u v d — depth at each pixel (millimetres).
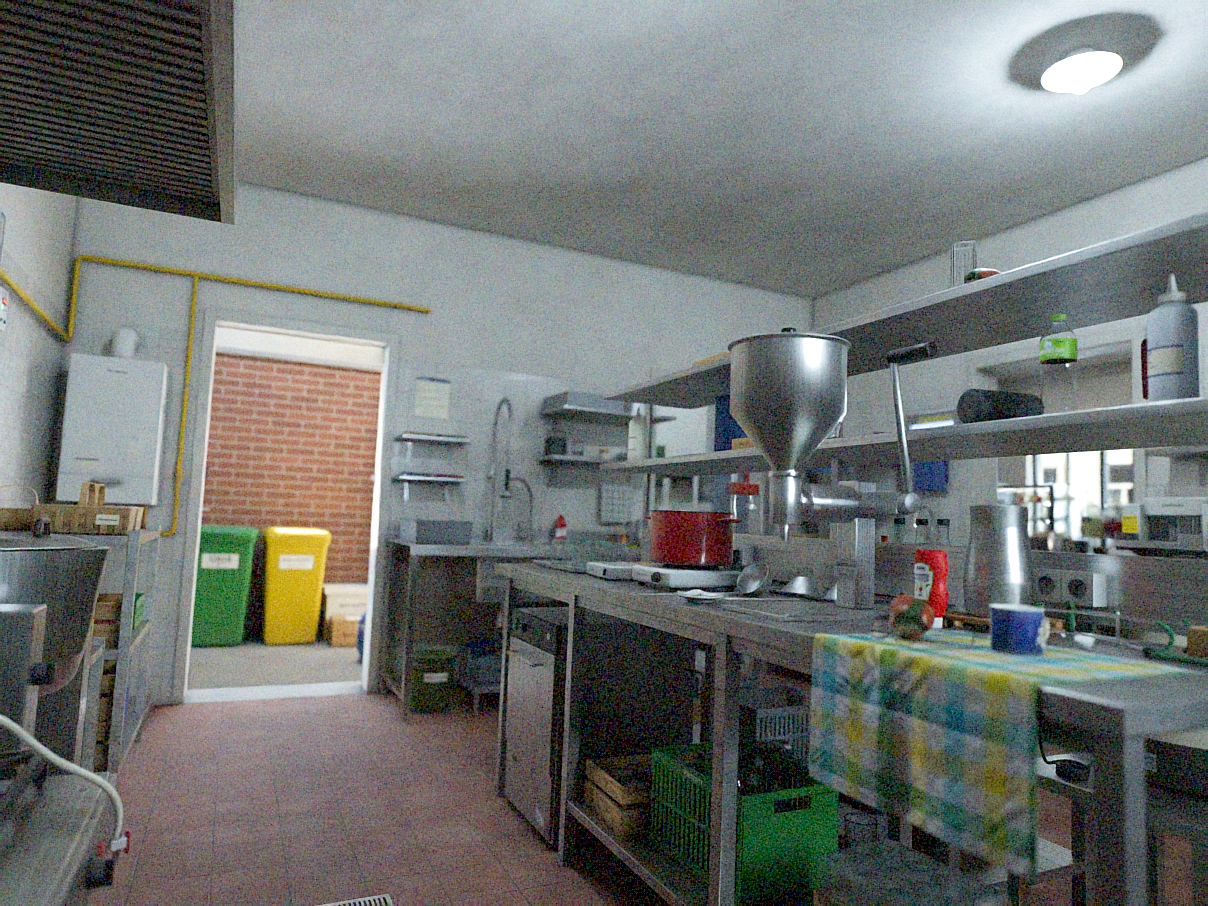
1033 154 3712
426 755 3415
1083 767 1699
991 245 4716
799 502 1669
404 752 3445
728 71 3137
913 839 2198
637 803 2368
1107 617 1536
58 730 2011
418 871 2308
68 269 3993
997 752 1020
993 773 1022
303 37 3028
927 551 1539
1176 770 1614
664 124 3575
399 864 2349
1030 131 3503
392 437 4677
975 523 1591
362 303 4658
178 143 2030
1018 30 2809
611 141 3756
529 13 2827
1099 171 3855
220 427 6307
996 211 4380
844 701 1276
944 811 1083
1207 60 2937
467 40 3004
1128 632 1713
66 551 1725
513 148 3869
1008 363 4560
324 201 4597
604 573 2431
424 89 3364
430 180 4282
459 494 4845
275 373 6510
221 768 3137
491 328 5001
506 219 4799
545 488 5097
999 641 1232
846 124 3509
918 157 3789
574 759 2411
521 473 5031
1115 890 928
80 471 3744
